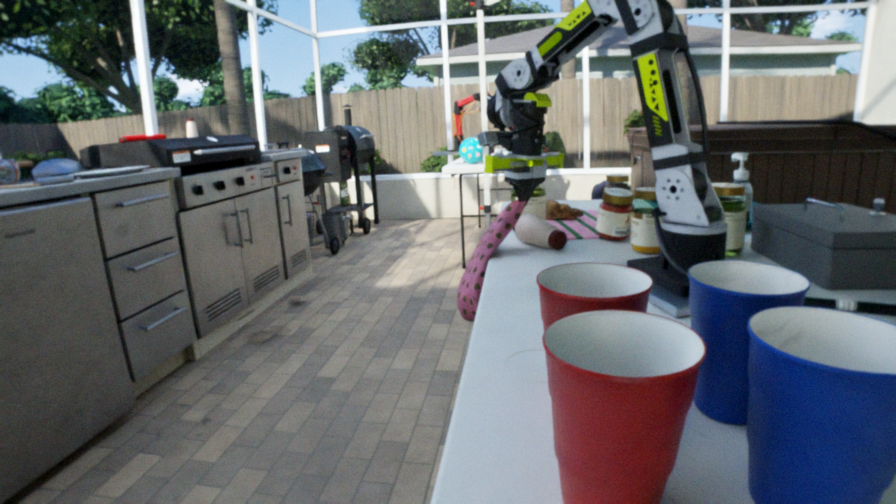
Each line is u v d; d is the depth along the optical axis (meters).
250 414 1.698
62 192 1.419
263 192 2.758
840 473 0.230
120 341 1.617
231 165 2.852
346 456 1.456
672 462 0.257
